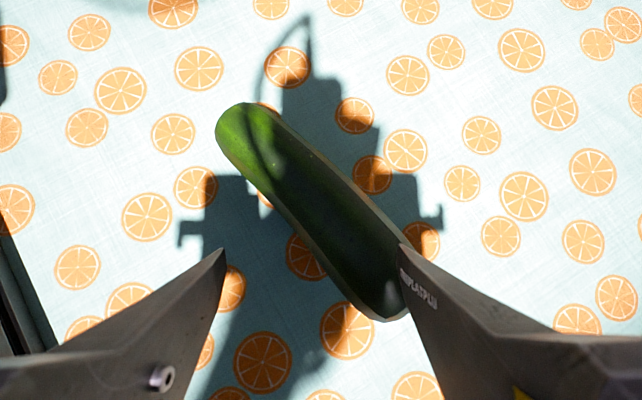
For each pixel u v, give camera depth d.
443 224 0.204
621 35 0.234
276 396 0.182
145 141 0.204
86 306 0.186
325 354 0.187
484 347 0.073
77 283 0.188
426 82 0.220
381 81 0.219
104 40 0.215
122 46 0.215
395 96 0.218
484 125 0.217
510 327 0.073
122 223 0.195
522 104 0.221
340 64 0.220
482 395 0.075
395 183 0.207
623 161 0.217
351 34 0.224
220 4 0.223
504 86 0.223
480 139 0.215
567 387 0.052
